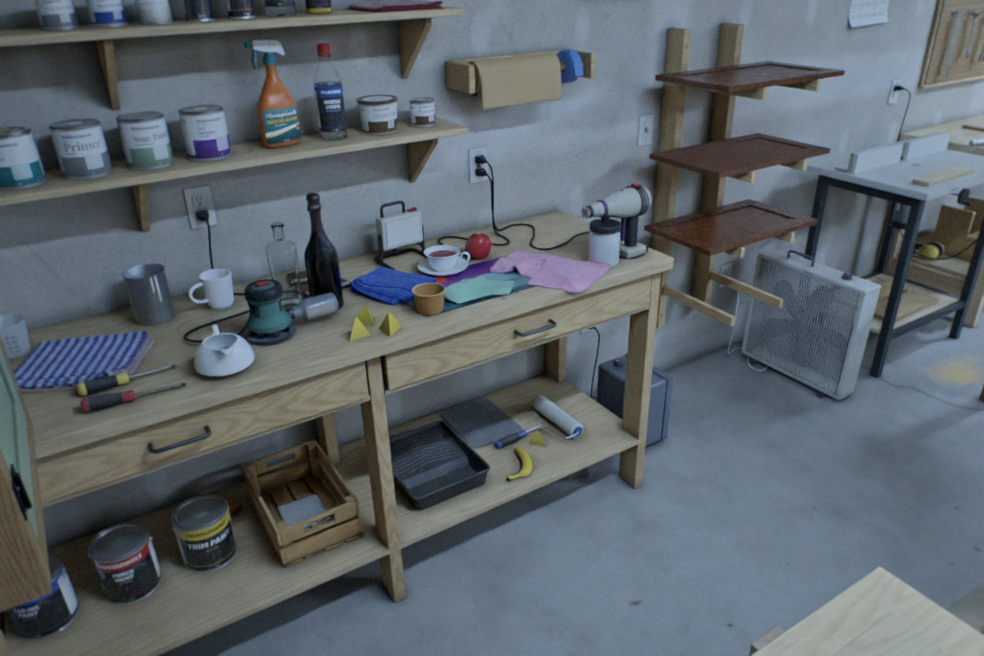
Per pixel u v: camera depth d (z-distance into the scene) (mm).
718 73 2618
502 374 2873
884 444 2871
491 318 1952
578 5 2426
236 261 2131
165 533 2188
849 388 3145
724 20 2800
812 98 3258
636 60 2644
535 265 2200
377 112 2027
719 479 2701
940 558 2326
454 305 1975
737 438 2927
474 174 2451
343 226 2272
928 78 3644
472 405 2777
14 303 1860
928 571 2278
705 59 2823
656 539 2430
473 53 2287
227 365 1631
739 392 3233
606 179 2782
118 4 1627
